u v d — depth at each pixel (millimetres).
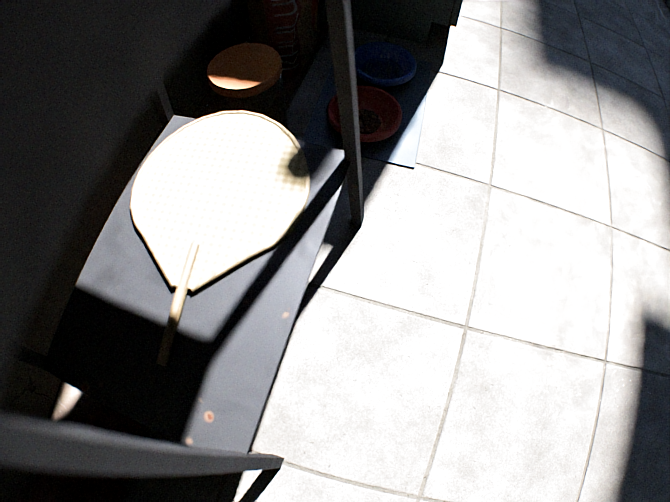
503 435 610
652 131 912
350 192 669
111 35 108
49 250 116
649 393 622
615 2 1238
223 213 548
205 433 436
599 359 660
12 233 95
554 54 1018
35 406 561
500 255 749
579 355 666
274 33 802
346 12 359
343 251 750
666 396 615
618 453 577
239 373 468
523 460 589
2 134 80
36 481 544
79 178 122
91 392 449
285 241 539
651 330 677
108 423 609
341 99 474
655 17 1240
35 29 76
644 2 1294
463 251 751
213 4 164
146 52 132
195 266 515
